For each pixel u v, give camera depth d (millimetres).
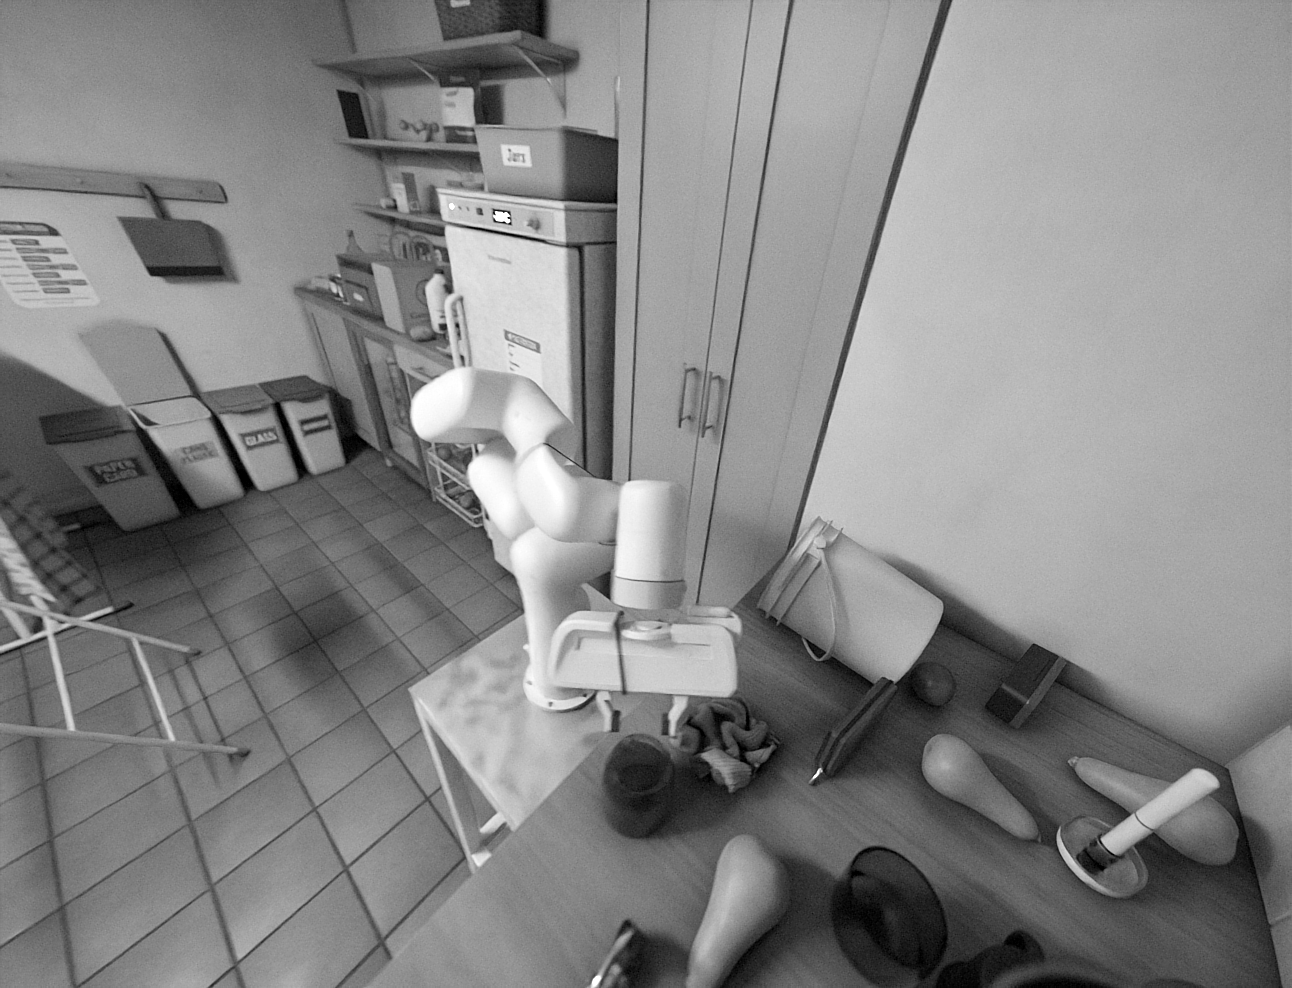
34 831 1224
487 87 1904
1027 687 615
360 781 1339
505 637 850
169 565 1986
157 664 1609
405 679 1613
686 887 464
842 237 840
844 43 746
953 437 687
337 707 1515
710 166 943
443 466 2442
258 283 2404
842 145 795
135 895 1130
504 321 1371
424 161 2351
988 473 676
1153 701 657
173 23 1956
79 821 1244
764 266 958
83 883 1146
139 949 1060
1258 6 423
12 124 1783
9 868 1164
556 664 489
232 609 1815
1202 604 587
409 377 2128
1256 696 591
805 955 431
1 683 1536
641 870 473
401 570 2050
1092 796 571
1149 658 641
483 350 1502
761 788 546
